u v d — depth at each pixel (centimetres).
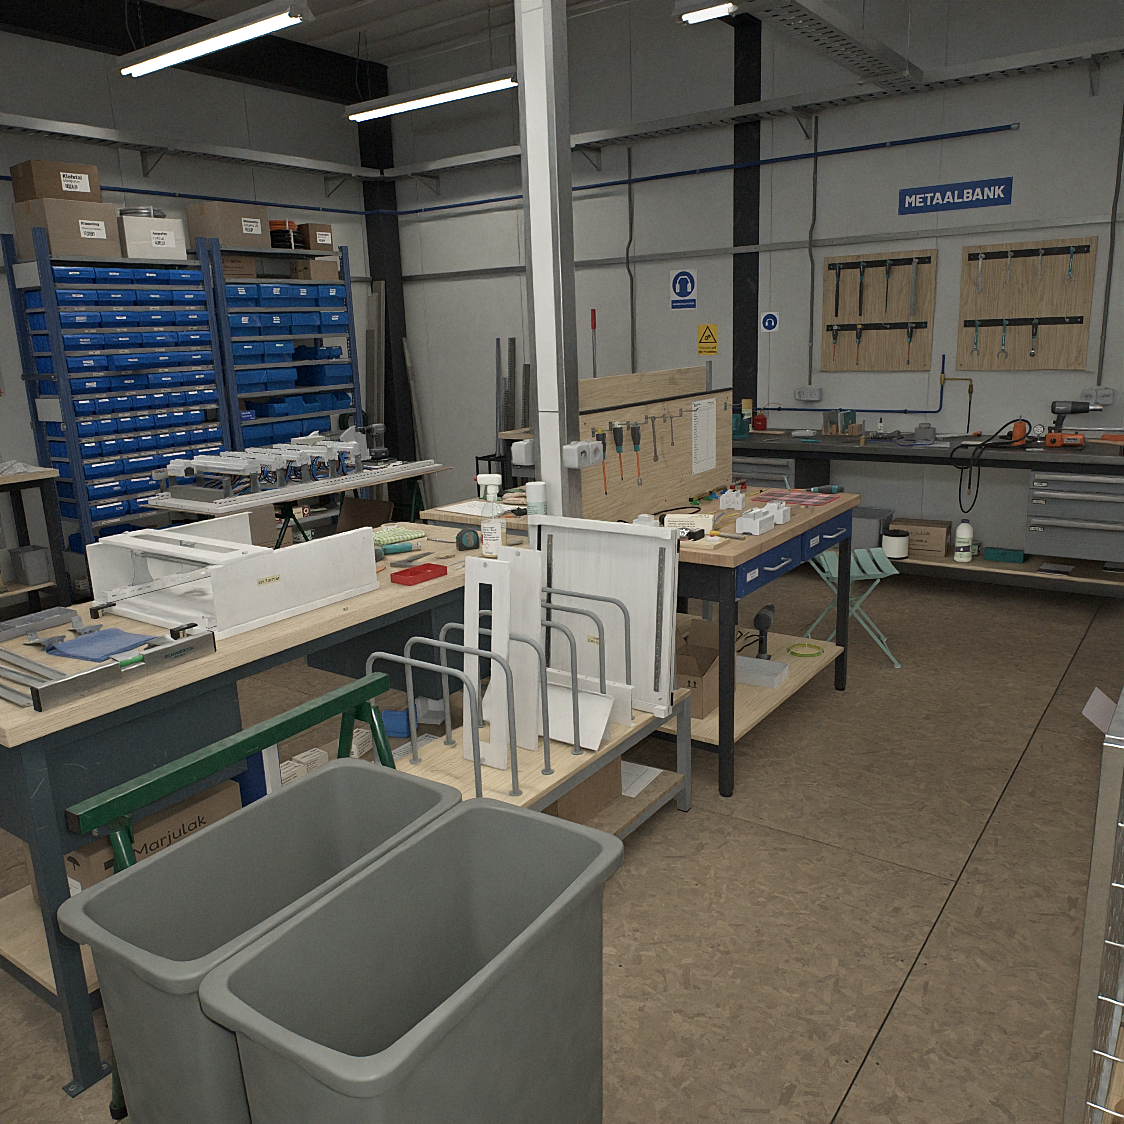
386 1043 129.2
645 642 285.7
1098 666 421.2
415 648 291.0
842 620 397.5
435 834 133.7
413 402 780.8
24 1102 200.5
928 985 225.1
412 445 799.9
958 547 516.6
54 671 208.2
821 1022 214.6
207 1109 112.7
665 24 599.3
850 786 322.0
